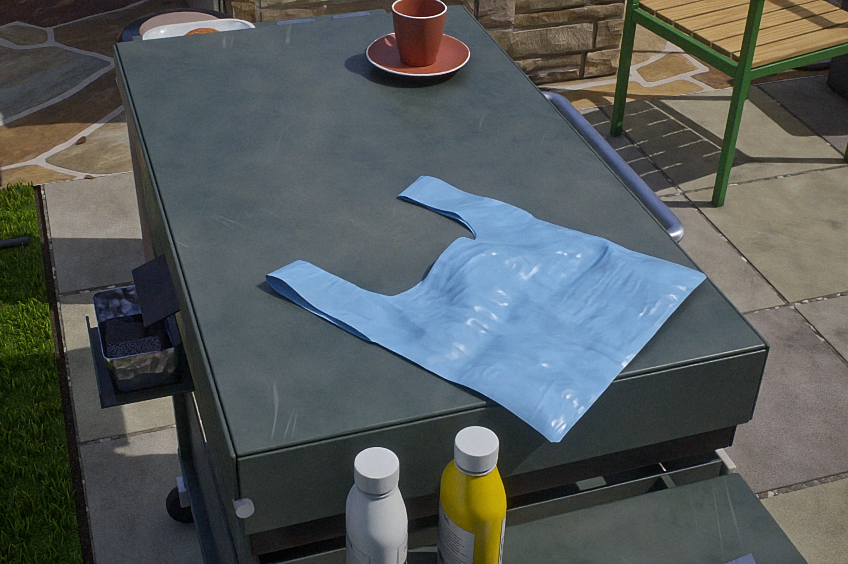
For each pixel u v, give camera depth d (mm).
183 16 2762
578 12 3910
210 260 1360
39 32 4298
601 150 1668
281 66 1774
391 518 1062
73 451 2583
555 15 3893
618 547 1234
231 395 1172
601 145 1673
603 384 1193
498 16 3717
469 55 1770
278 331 1256
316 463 1142
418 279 1338
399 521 1068
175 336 1563
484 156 1567
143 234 2957
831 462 2574
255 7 3555
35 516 2400
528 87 1734
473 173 1530
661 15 3432
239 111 1656
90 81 3993
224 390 1177
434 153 1571
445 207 1454
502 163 1553
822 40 3304
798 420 2682
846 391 2766
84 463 2528
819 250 3244
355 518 1072
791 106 3940
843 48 3334
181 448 2271
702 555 1227
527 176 1527
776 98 3986
